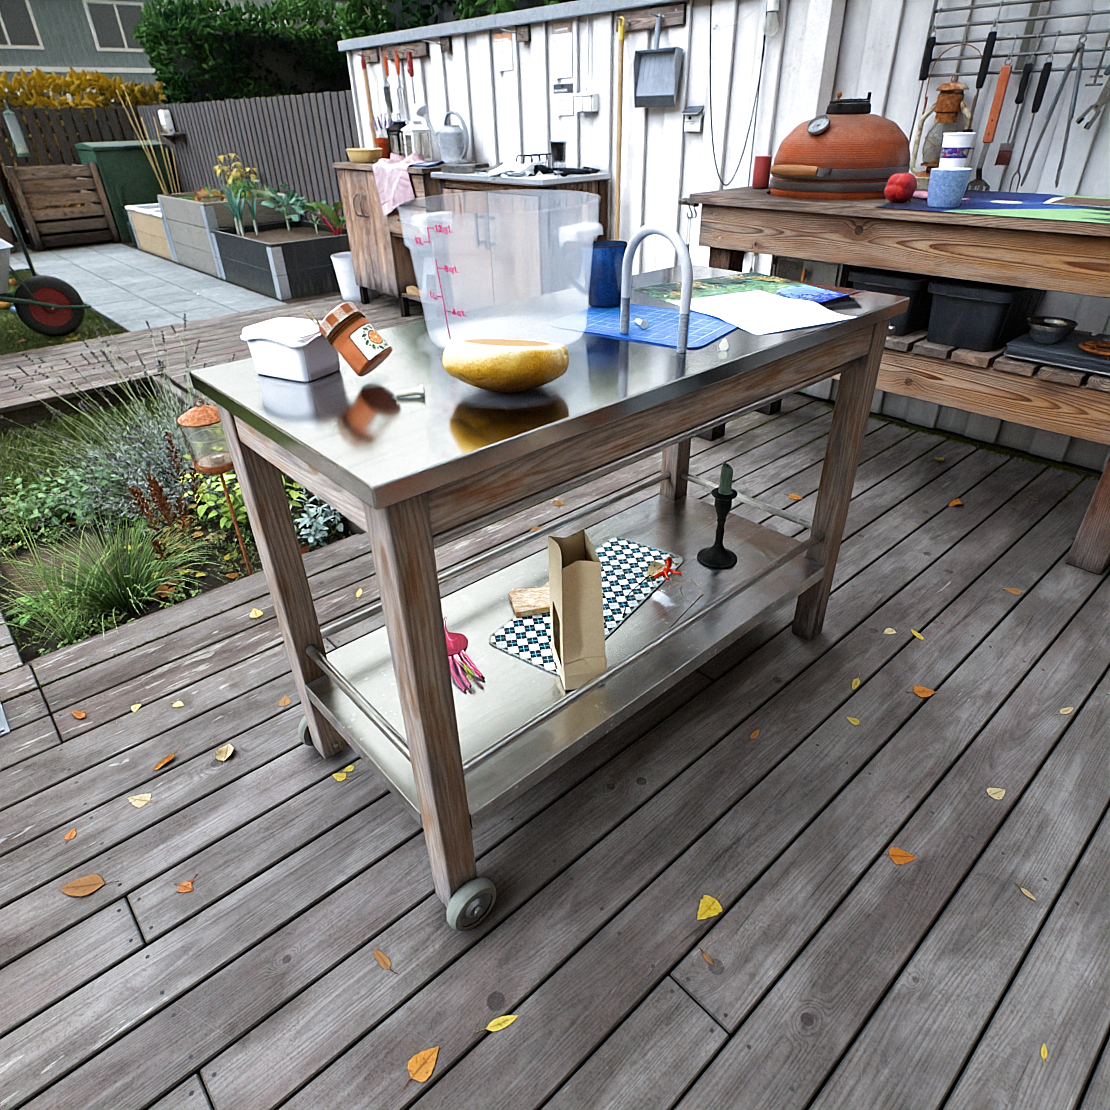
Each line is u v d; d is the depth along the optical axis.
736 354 1.102
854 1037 1.053
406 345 1.186
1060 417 1.969
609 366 1.064
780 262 2.451
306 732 1.497
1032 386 1.992
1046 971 1.112
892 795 1.402
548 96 3.811
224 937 1.189
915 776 1.441
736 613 1.534
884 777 1.440
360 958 1.154
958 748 1.500
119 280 6.174
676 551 1.755
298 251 5.294
